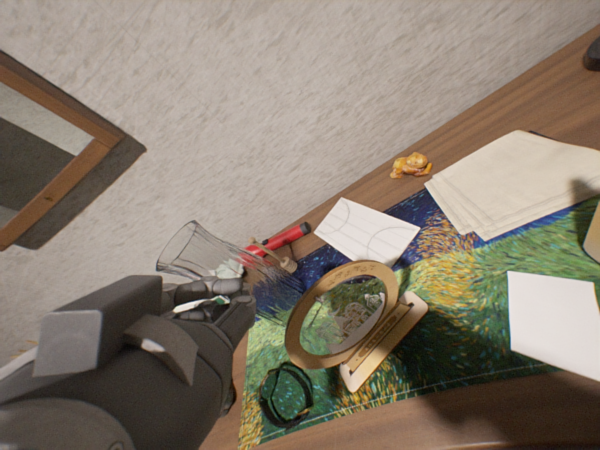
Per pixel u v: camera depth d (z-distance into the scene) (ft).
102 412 0.224
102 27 0.966
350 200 1.440
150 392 0.255
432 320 0.829
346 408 0.848
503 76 1.245
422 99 1.260
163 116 1.175
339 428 0.835
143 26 0.968
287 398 0.997
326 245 1.344
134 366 0.259
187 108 1.160
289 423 0.896
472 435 0.660
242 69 1.079
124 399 0.239
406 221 1.108
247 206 1.600
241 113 1.199
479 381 0.695
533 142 0.956
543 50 1.199
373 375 0.848
